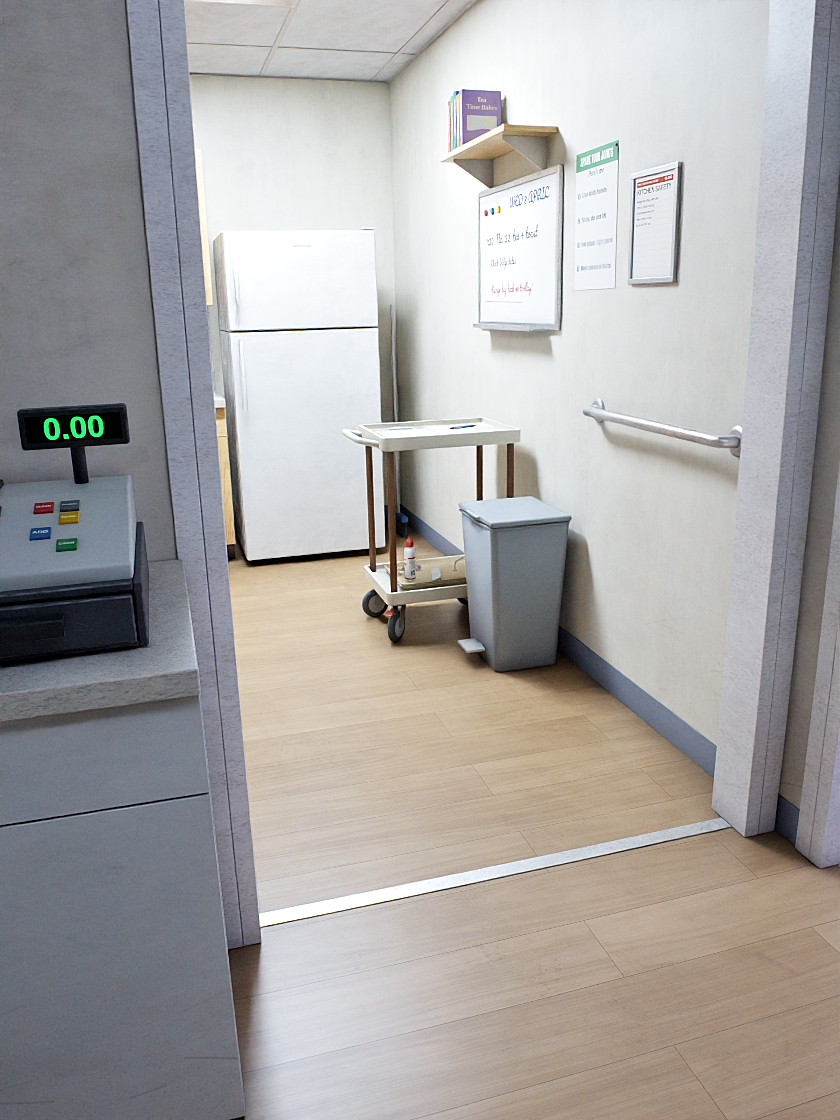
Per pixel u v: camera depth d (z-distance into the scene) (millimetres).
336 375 4412
